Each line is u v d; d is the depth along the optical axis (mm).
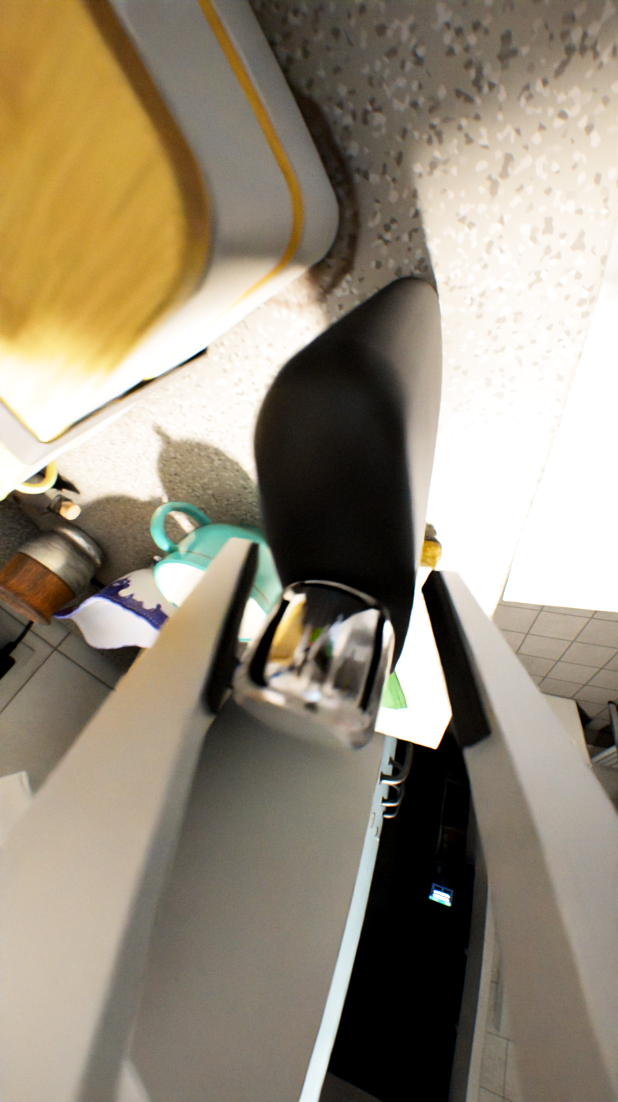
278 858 404
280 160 64
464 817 3231
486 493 152
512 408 122
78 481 282
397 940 5774
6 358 71
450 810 3306
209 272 53
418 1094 2434
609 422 207
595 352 184
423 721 386
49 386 72
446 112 74
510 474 141
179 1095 244
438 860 2925
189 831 445
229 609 51
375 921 3840
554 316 98
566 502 258
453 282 102
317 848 405
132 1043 279
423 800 5534
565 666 1558
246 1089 245
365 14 64
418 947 5626
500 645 50
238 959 333
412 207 92
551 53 58
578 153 70
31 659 417
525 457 133
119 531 321
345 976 539
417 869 6579
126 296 51
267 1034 279
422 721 387
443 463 150
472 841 2098
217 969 328
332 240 100
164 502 255
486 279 98
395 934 5852
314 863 393
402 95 74
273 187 60
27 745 416
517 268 93
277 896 374
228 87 51
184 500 243
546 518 274
